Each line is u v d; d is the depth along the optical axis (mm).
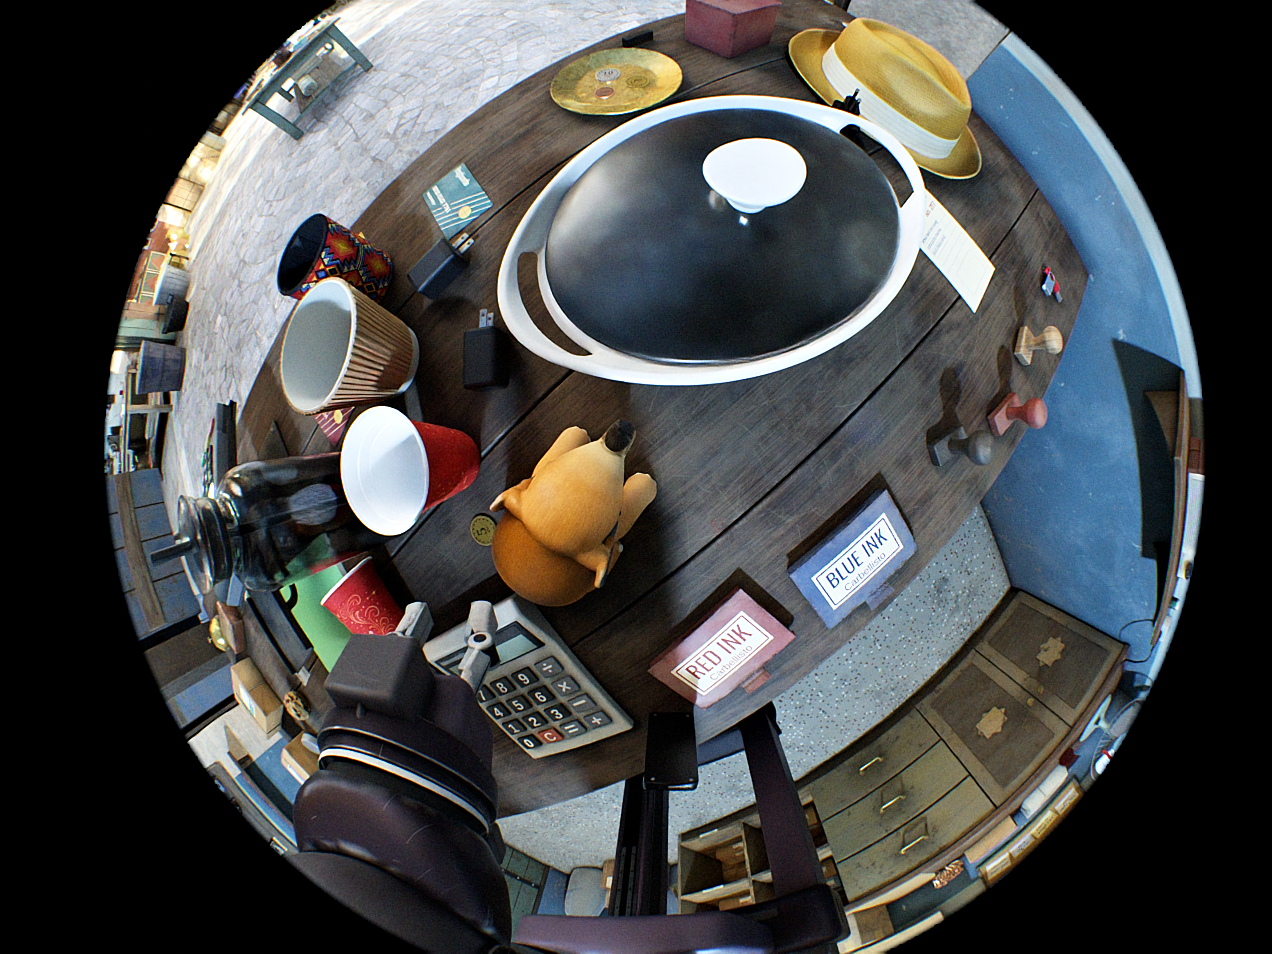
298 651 227
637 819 672
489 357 281
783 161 176
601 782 337
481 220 307
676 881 1146
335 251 219
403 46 1073
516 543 242
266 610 227
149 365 735
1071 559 669
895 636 1188
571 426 315
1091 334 346
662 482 316
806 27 274
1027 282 289
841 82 263
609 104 294
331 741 64
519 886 1037
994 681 864
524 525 239
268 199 1161
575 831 1296
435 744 83
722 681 308
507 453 318
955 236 291
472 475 303
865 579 299
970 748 709
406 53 1082
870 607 300
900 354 303
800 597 318
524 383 315
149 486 290
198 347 1239
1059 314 288
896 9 183
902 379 305
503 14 1060
